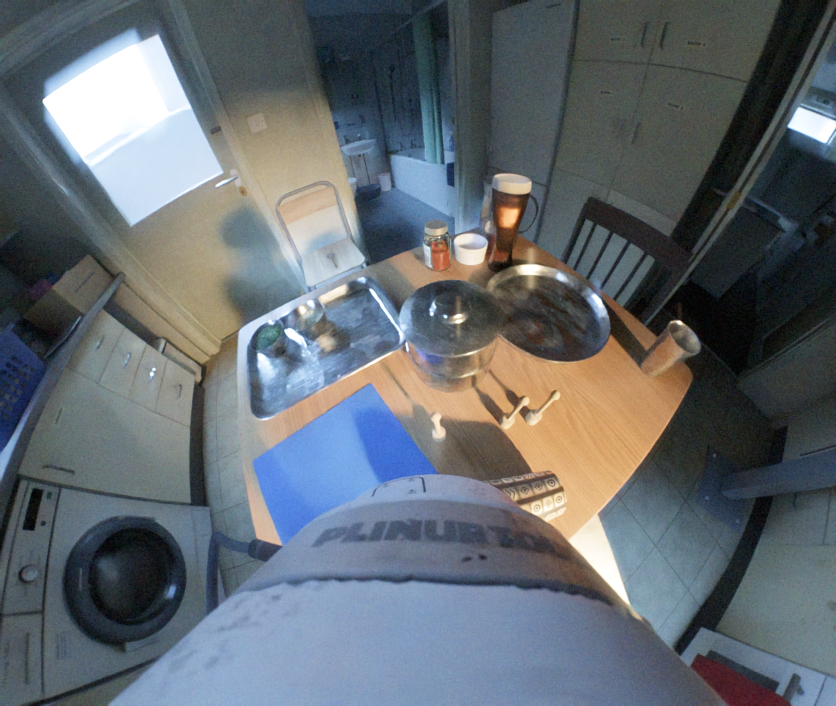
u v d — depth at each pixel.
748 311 1.261
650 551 0.569
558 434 0.322
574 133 0.904
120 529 0.335
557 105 0.843
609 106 0.670
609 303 0.478
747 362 0.967
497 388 0.382
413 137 2.866
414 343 0.253
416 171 2.451
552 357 0.406
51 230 0.380
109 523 0.312
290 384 0.415
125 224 0.686
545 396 0.363
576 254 1.344
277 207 1.039
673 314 1.334
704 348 1.119
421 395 0.387
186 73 0.453
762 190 1.318
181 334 1.192
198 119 0.626
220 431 1.082
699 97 0.361
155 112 0.487
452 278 0.564
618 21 0.380
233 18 0.365
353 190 2.366
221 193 0.940
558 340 0.427
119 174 0.540
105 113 0.341
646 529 0.631
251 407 0.365
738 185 0.325
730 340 1.116
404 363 0.428
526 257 0.602
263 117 0.742
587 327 0.440
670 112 0.481
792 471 0.310
